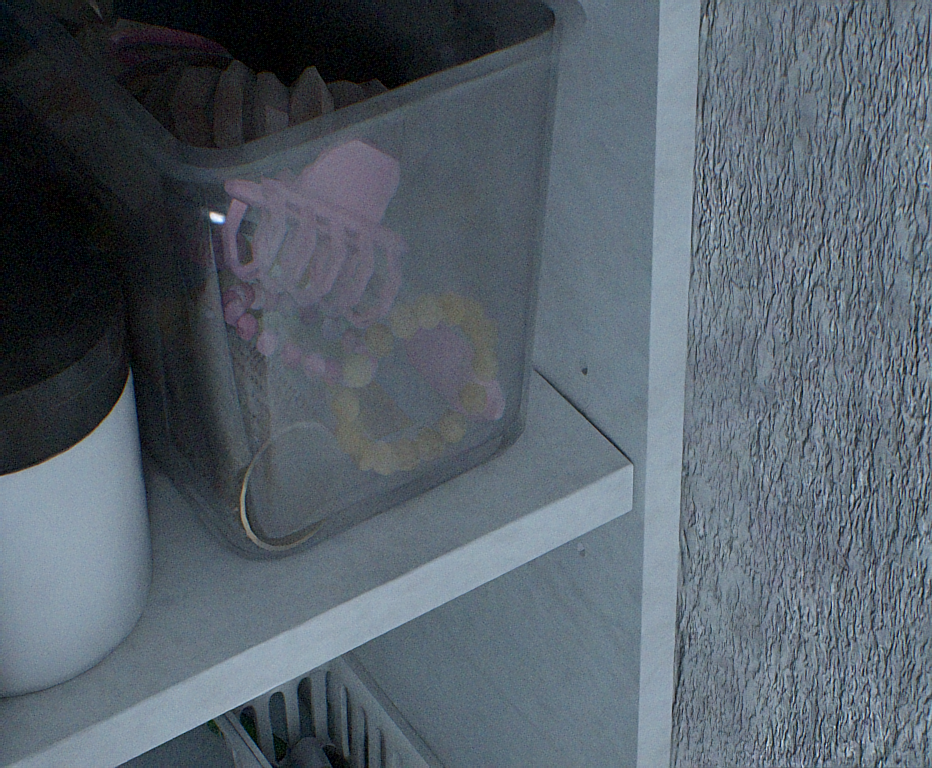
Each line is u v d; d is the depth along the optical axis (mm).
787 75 619
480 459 714
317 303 713
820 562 678
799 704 713
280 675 657
